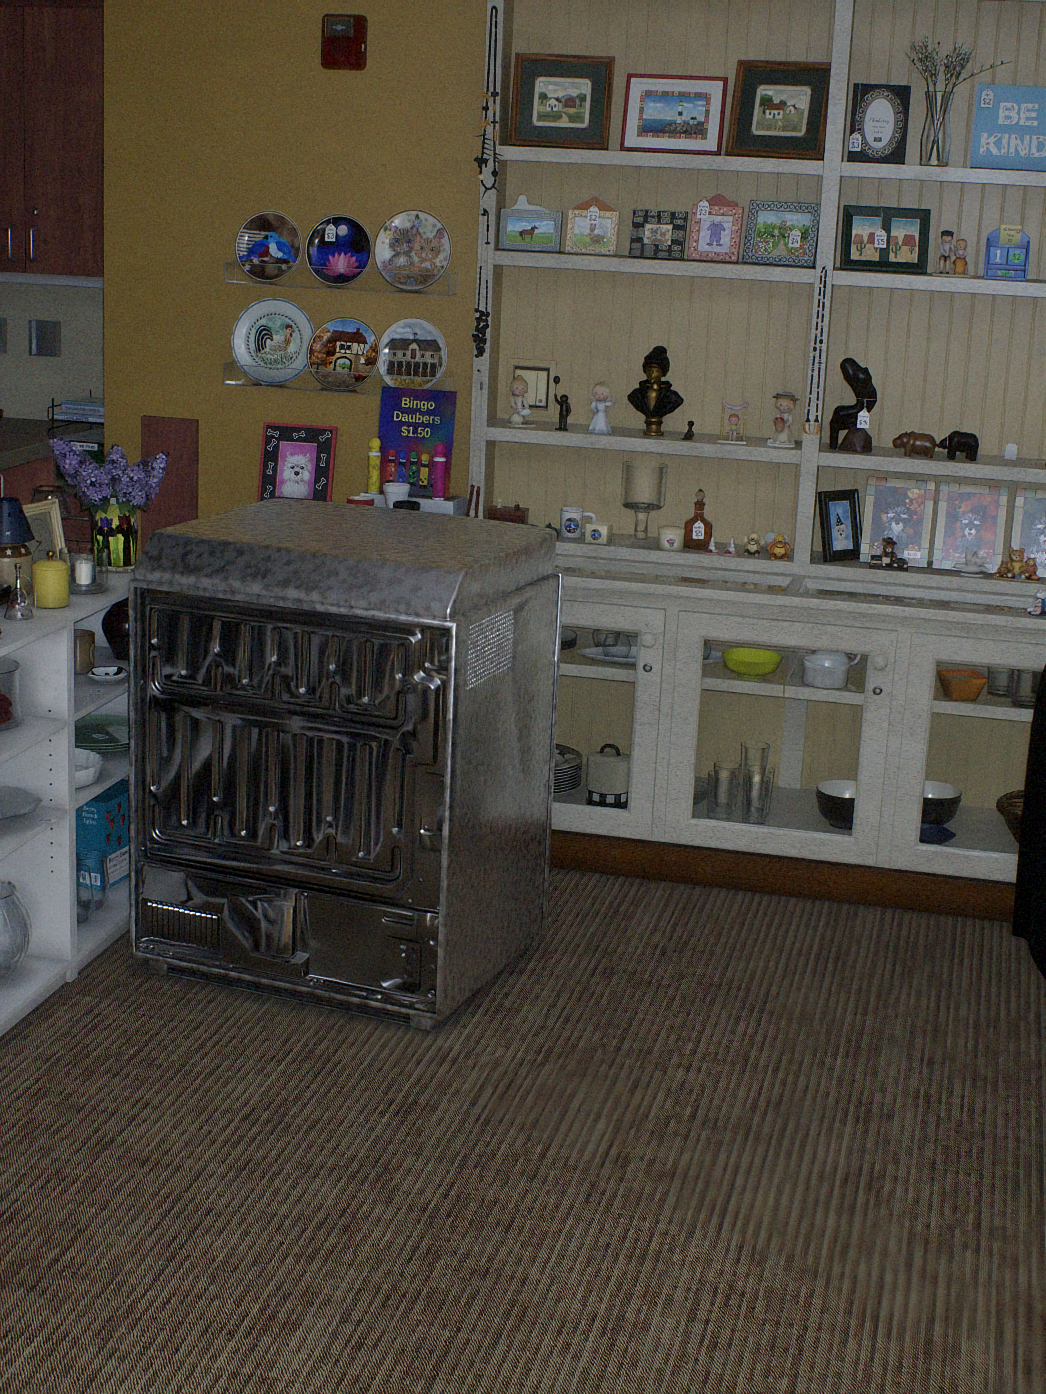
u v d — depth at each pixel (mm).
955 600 5020
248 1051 4153
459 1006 4415
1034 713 4740
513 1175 3697
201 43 5489
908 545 5252
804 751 5554
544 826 4673
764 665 5118
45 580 4308
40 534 4574
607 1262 3417
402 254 5472
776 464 5390
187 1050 4144
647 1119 3938
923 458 5131
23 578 4412
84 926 4634
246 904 4357
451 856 4172
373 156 5455
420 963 4268
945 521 5233
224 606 4247
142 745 4401
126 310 5716
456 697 4084
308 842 4280
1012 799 5231
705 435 5369
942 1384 3108
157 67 5533
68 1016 4277
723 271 5105
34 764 4345
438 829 4182
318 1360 3100
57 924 4424
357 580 4127
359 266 5510
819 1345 3200
